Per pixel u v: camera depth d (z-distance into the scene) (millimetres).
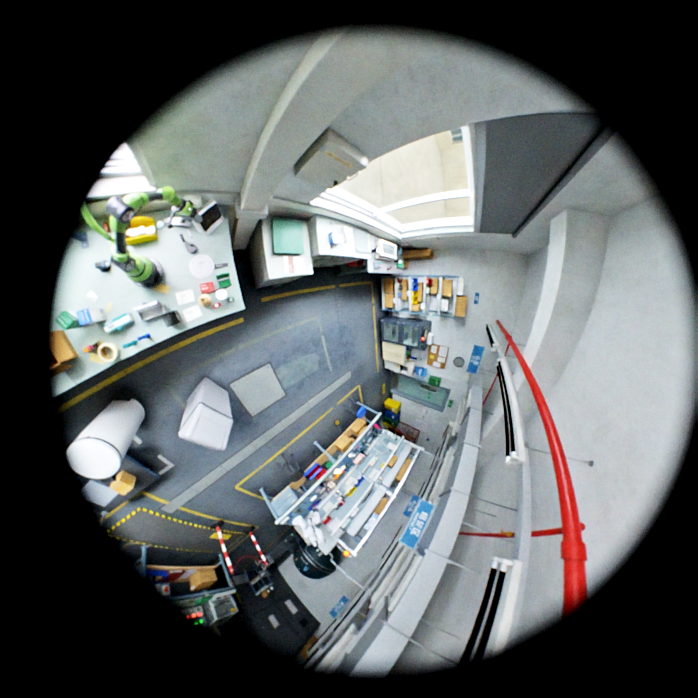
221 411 815
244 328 1289
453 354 3374
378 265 1879
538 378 925
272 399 1745
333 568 1480
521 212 586
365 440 2888
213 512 750
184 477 591
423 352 3861
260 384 1568
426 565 403
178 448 625
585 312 488
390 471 2603
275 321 1607
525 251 1451
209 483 845
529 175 245
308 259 1130
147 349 434
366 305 3111
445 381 3829
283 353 1800
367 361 3655
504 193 464
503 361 1246
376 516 1697
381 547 2472
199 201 240
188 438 443
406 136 252
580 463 289
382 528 3089
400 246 2309
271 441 1764
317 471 2458
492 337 1917
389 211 1134
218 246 484
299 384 2121
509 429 676
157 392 516
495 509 820
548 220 519
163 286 291
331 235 1066
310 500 1679
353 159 345
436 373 3908
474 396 1976
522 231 892
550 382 847
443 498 988
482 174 378
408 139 267
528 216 596
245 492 1284
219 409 809
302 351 2064
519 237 1060
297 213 835
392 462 2560
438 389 4268
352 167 398
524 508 252
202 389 782
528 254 1531
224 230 472
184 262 352
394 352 3856
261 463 1596
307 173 381
